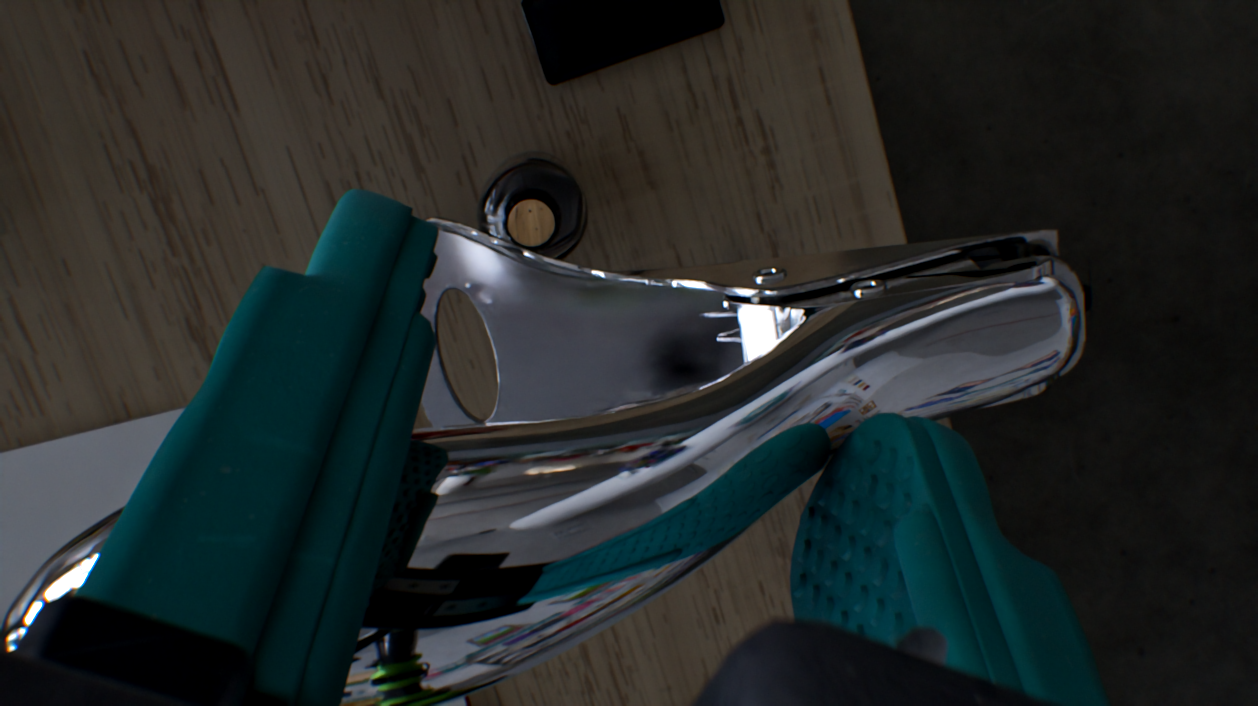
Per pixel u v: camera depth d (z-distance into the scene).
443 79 0.482
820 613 0.140
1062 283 0.169
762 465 0.143
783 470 0.146
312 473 0.087
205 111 0.479
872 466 0.143
